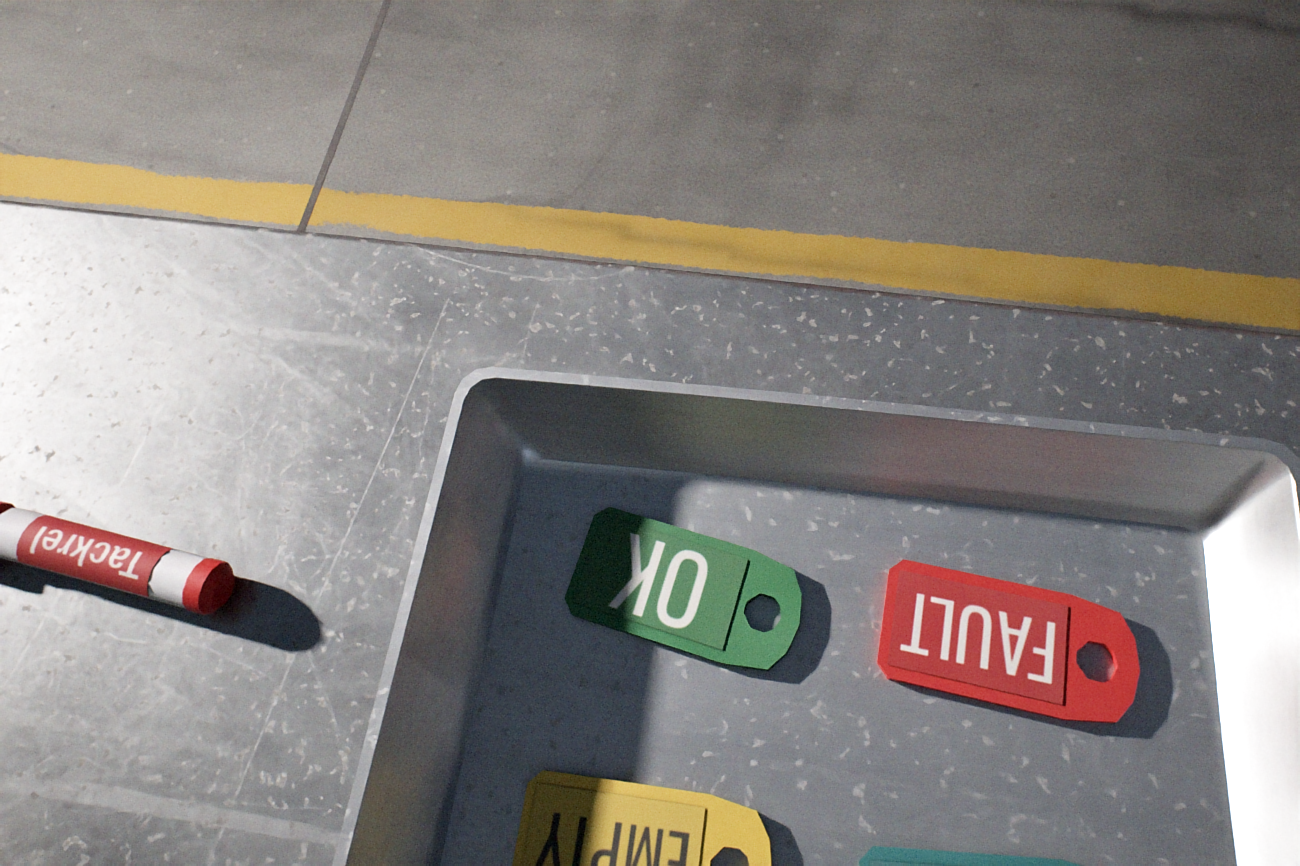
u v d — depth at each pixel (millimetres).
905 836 333
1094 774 335
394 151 1469
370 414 419
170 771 367
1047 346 403
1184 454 350
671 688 358
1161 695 343
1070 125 1379
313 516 402
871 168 1380
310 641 382
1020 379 399
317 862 350
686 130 1437
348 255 453
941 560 368
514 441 396
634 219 1381
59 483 419
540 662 366
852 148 1397
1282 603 331
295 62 1558
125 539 391
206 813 360
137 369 438
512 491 392
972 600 357
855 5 1504
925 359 406
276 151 1488
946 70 1438
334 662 378
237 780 364
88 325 450
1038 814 332
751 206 1372
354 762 362
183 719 374
